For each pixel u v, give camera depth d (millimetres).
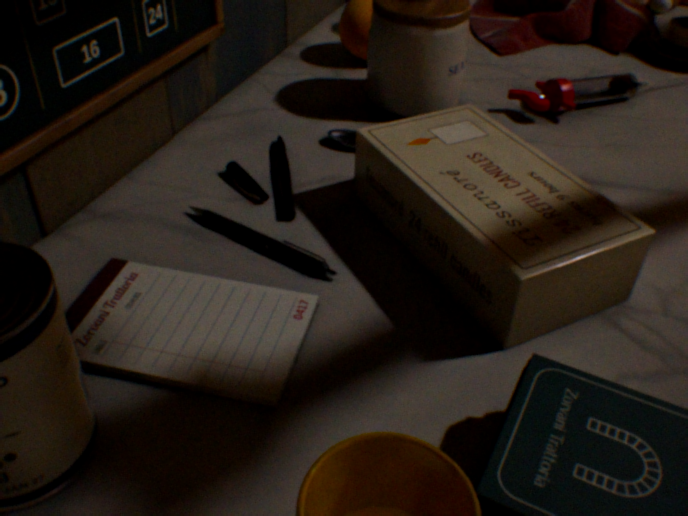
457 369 413
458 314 451
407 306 456
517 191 462
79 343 411
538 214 441
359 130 525
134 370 395
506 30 827
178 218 529
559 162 614
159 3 541
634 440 317
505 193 460
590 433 319
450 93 659
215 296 448
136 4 516
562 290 417
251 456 360
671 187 585
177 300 443
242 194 558
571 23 825
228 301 444
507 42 814
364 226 527
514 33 821
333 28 866
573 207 449
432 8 617
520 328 419
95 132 524
